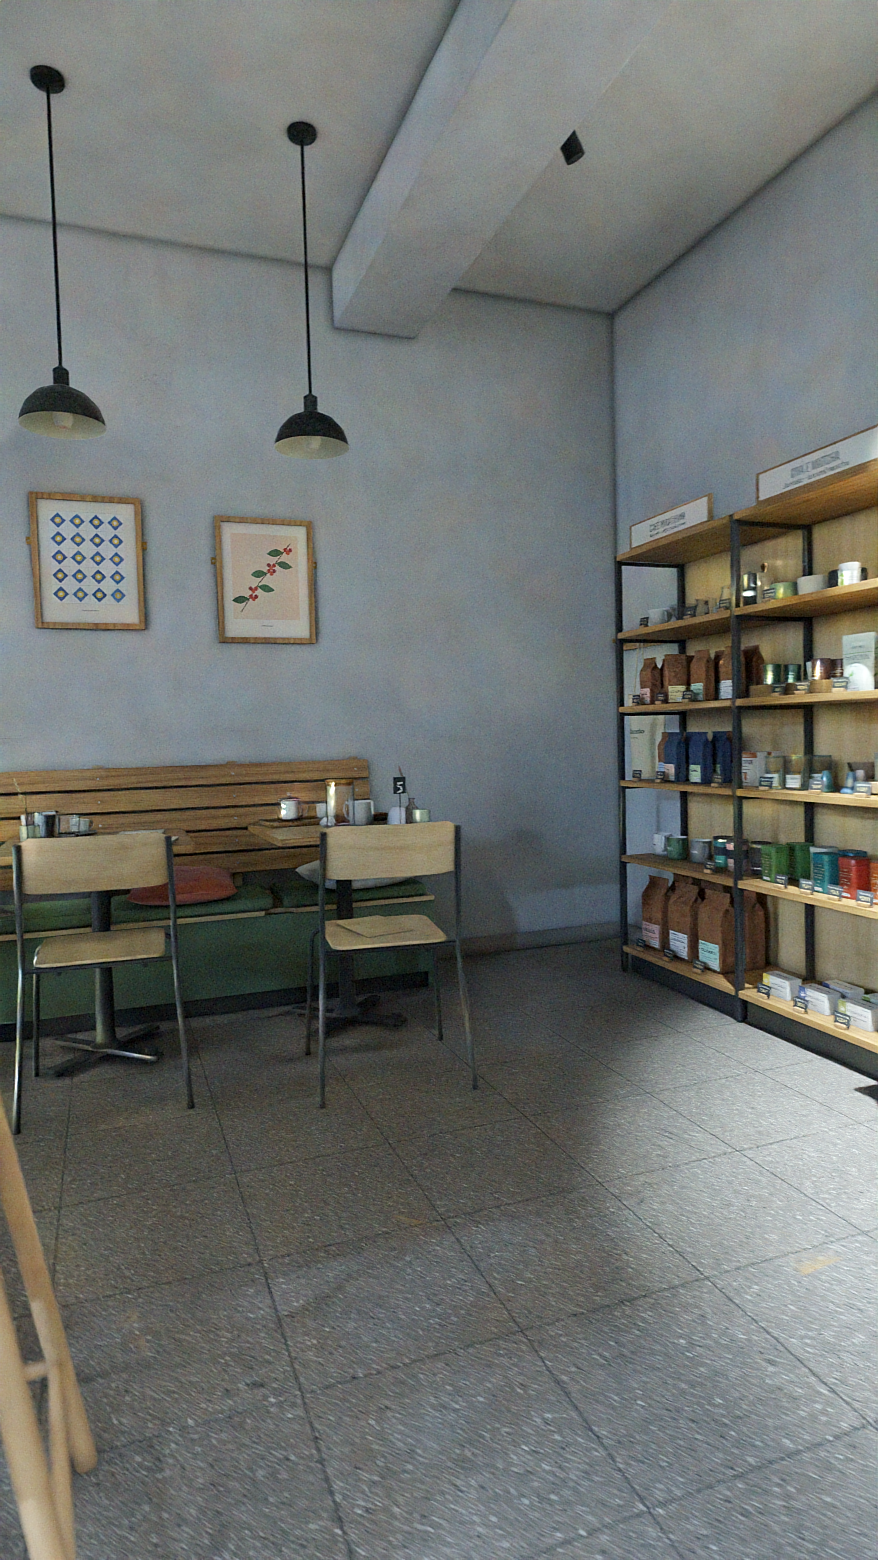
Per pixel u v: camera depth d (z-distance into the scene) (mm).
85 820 3161
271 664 3930
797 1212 1967
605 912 4574
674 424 4028
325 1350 1565
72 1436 1299
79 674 3656
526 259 3927
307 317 3081
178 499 3768
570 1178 2142
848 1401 1416
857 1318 1612
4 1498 1275
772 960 3552
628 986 3721
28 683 3590
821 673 2889
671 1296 1688
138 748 3747
